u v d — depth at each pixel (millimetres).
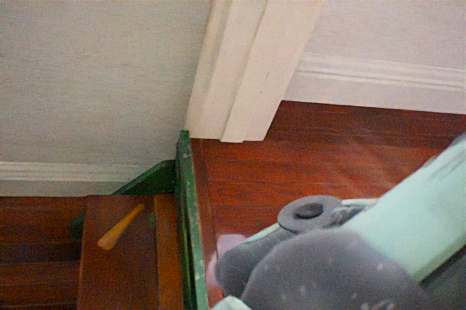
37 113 1195
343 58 1197
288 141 1166
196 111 1085
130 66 1115
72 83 1130
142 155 1412
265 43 871
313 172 1116
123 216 1182
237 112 1022
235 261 82
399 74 1275
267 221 982
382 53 1215
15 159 1332
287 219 89
